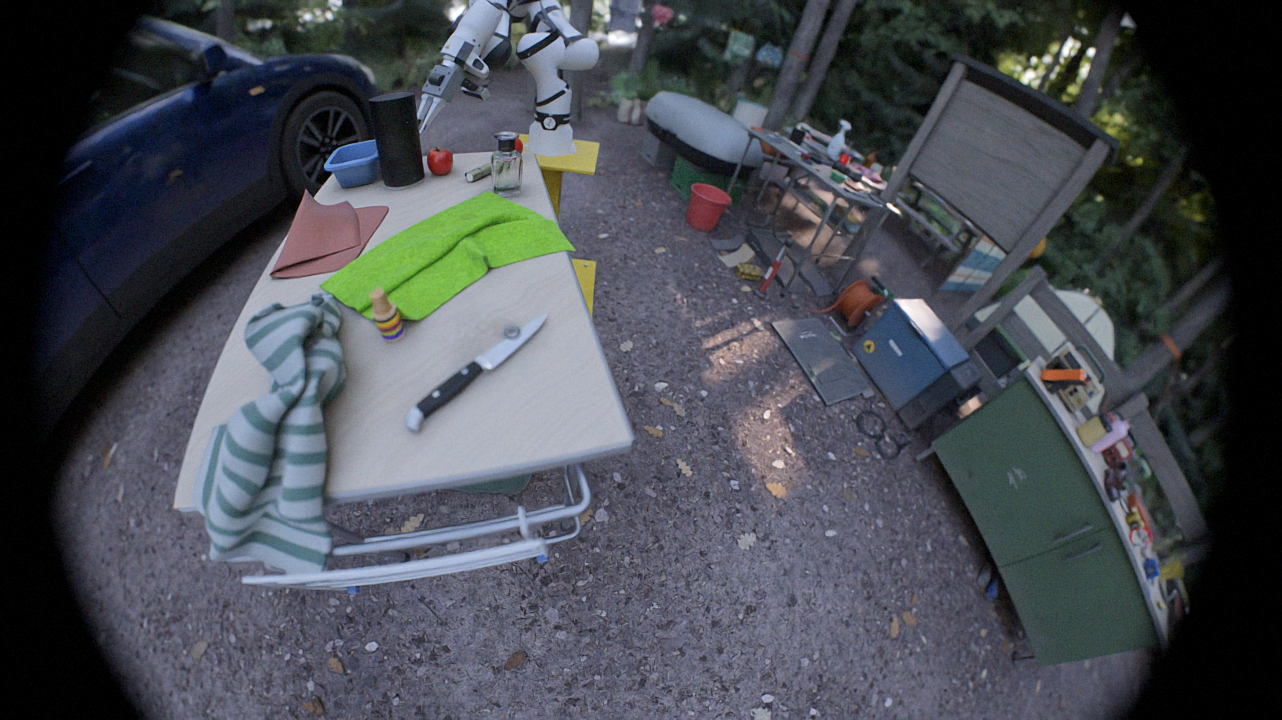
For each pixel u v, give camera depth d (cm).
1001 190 107.4
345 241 46.9
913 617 86.3
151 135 44.1
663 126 236.9
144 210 52.9
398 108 48.1
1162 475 44.6
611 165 266.6
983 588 94.6
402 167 57.4
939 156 133.2
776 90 384.4
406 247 46.7
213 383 26.6
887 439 138.2
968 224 268.2
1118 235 231.9
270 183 114.7
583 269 164.5
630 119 374.2
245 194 102.0
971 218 127.0
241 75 71.6
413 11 358.3
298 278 40.3
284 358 24.8
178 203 67.9
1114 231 237.9
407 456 30.0
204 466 20.8
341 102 136.2
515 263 51.3
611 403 39.2
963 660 74.7
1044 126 75.9
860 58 520.0
